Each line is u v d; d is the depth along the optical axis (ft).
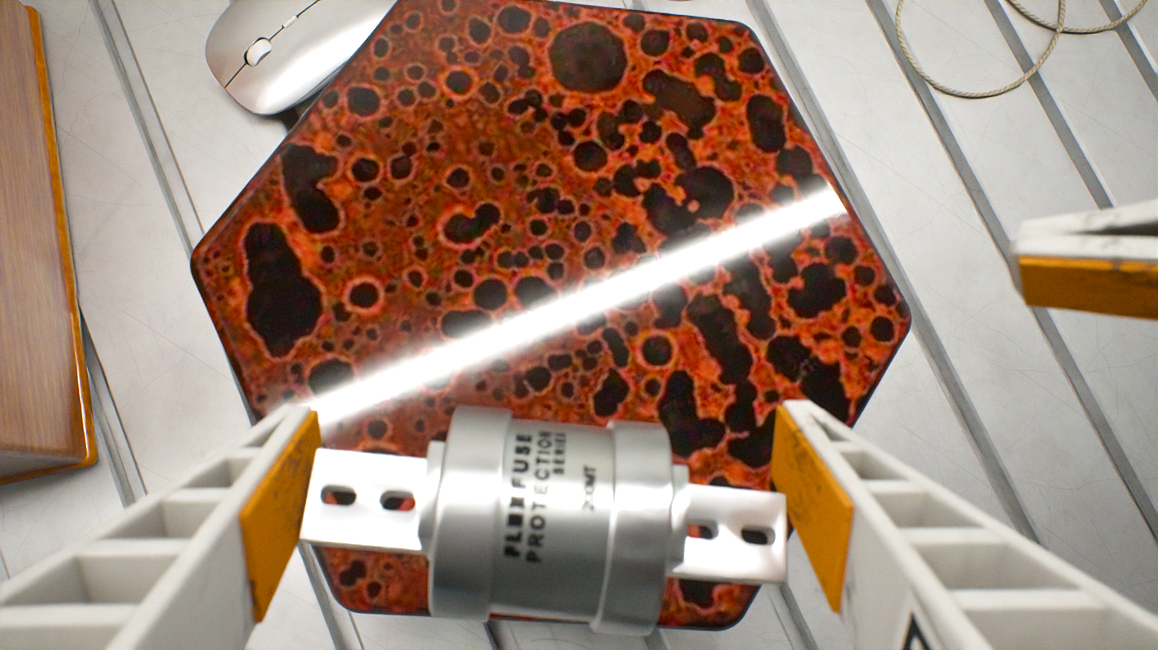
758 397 1.010
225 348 0.973
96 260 1.254
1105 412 1.355
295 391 0.962
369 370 0.974
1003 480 1.332
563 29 1.079
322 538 0.371
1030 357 1.359
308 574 1.198
